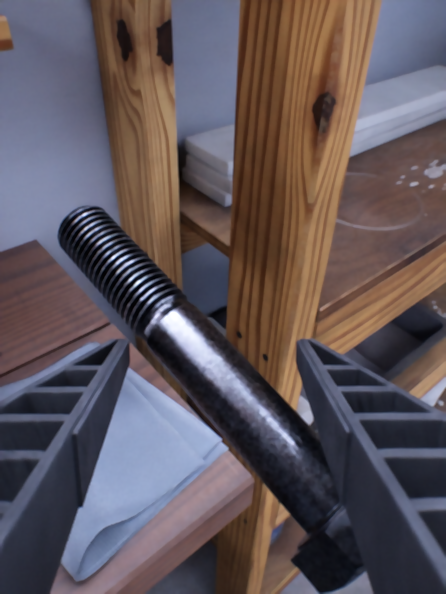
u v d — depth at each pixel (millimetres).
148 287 146
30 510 71
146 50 440
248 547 753
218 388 131
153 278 149
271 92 333
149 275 148
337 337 512
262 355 483
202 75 602
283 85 322
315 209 354
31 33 456
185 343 137
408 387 838
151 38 437
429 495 85
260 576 850
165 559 291
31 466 82
